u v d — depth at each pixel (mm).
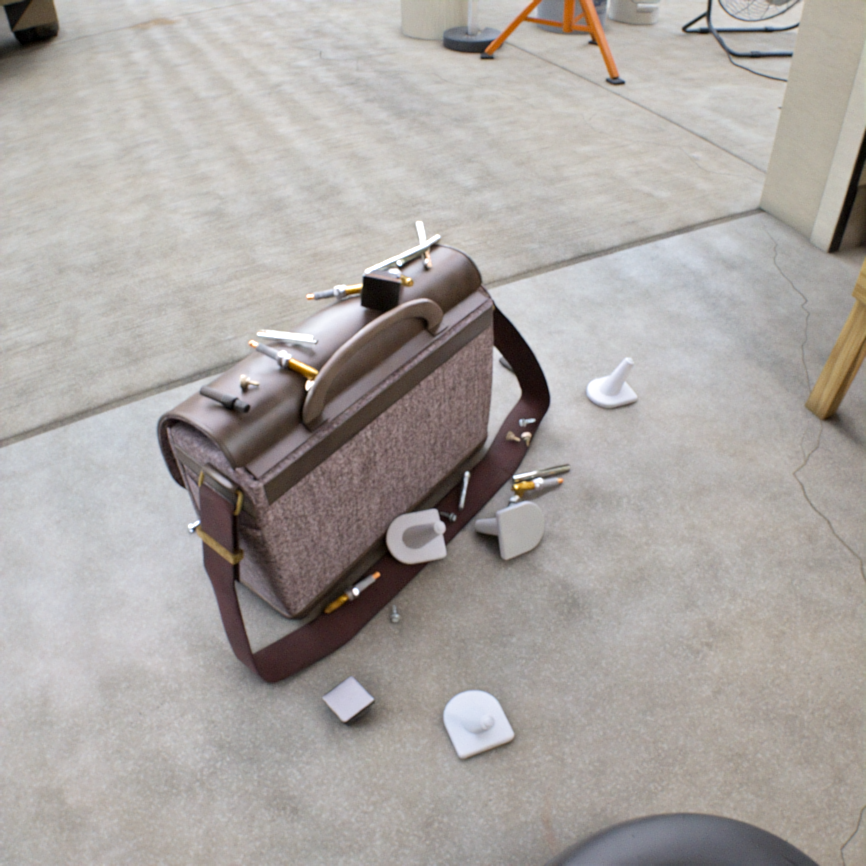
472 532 921
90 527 937
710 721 723
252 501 675
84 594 860
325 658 798
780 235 1448
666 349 1175
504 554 874
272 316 1268
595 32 2113
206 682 776
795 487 953
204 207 1585
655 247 1408
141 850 638
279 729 736
